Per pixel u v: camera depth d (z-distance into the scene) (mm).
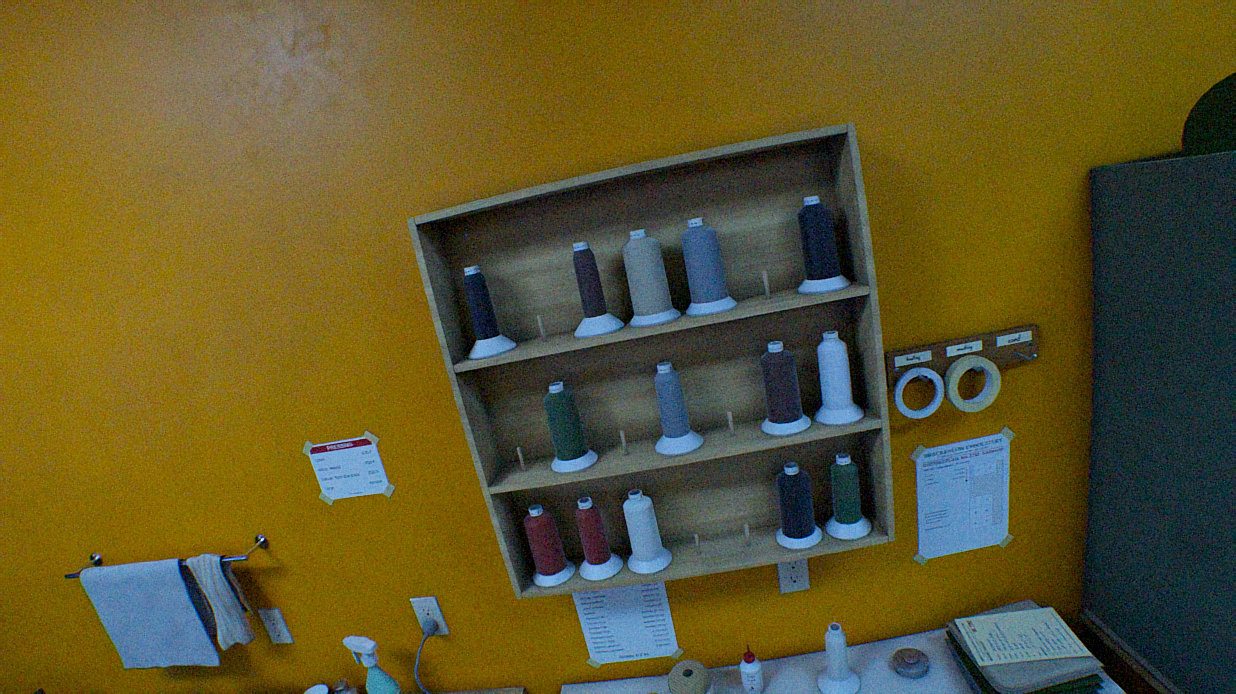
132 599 1309
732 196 1036
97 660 1507
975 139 981
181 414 1261
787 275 1063
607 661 1332
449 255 1104
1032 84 946
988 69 947
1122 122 947
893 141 996
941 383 1060
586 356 1133
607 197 1054
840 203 999
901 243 1042
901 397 1073
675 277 1081
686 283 1082
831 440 1137
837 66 972
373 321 1162
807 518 1086
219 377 1226
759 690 1199
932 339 1082
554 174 1062
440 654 1371
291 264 1145
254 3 1015
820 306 1073
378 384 1196
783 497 1089
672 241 1065
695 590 1263
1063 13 911
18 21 1057
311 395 1217
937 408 1071
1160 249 852
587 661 1336
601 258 1083
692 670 1198
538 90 1025
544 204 1066
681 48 987
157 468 1307
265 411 1237
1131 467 996
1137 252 899
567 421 1074
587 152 1048
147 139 1100
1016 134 971
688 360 1119
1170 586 944
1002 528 1169
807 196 1024
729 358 1112
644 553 1130
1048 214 1001
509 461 1203
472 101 1038
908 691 1103
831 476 1099
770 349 1032
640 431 1163
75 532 1388
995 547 1184
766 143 898
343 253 1131
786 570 1227
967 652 1079
